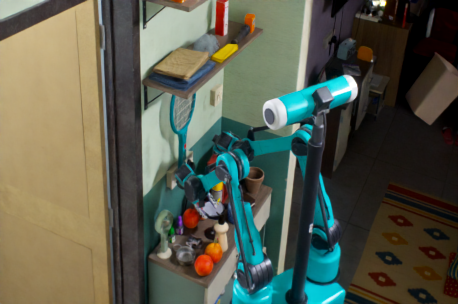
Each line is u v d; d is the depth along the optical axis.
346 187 4.620
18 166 2.635
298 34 2.727
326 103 1.817
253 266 2.008
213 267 2.593
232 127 3.102
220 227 2.618
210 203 2.755
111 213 2.526
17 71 2.410
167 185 2.673
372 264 3.904
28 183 2.648
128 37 2.133
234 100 3.033
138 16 2.128
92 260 2.653
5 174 2.698
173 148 2.659
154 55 2.316
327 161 4.652
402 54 5.552
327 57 5.063
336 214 4.329
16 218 2.785
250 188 3.035
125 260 2.600
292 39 2.751
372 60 5.164
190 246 2.684
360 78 4.842
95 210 2.518
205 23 2.679
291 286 2.165
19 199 2.725
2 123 2.574
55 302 2.899
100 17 2.255
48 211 2.663
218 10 2.645
